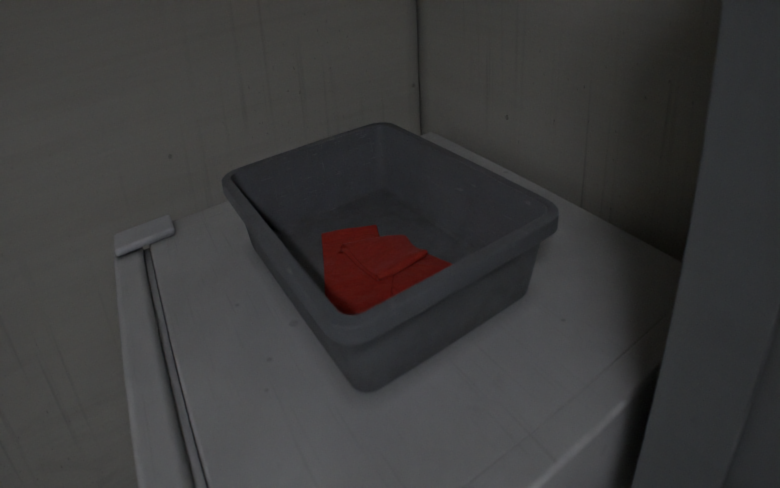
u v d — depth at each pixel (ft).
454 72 3.325
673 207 2.133
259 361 1.697
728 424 1.005
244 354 1.729
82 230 2.643
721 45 0.843
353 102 3.448
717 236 0.944
